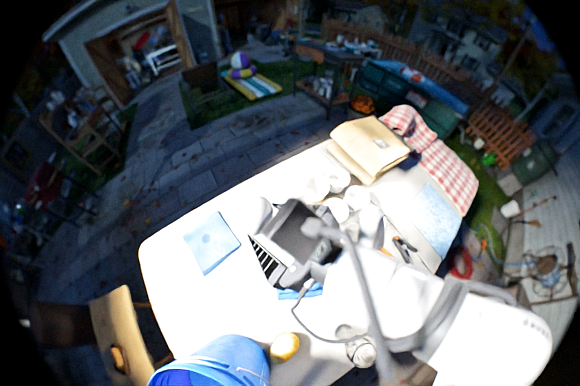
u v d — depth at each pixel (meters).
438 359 0.052
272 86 2.315
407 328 0.077
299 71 2.963
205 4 2.212
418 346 0.066
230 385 0.139
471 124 2.083
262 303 0.391
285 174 0.614
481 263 1.053
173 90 2.656
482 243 1.150
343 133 0.589
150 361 0.285
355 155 0.556
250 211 0.253
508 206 1.286
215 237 0.474
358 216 0.536
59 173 0.666
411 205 0.560
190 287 0.394
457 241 1.200
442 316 0.059
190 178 1.462
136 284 0.908
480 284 0.059
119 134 1.697
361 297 0.059
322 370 0.297
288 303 0.395
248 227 0.253
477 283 0.061
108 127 1.412
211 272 0.424
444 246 0.472
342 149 0.632
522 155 1.126
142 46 4.264
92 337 0.386
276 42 4.545
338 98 1.894
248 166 1.553
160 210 1.268
